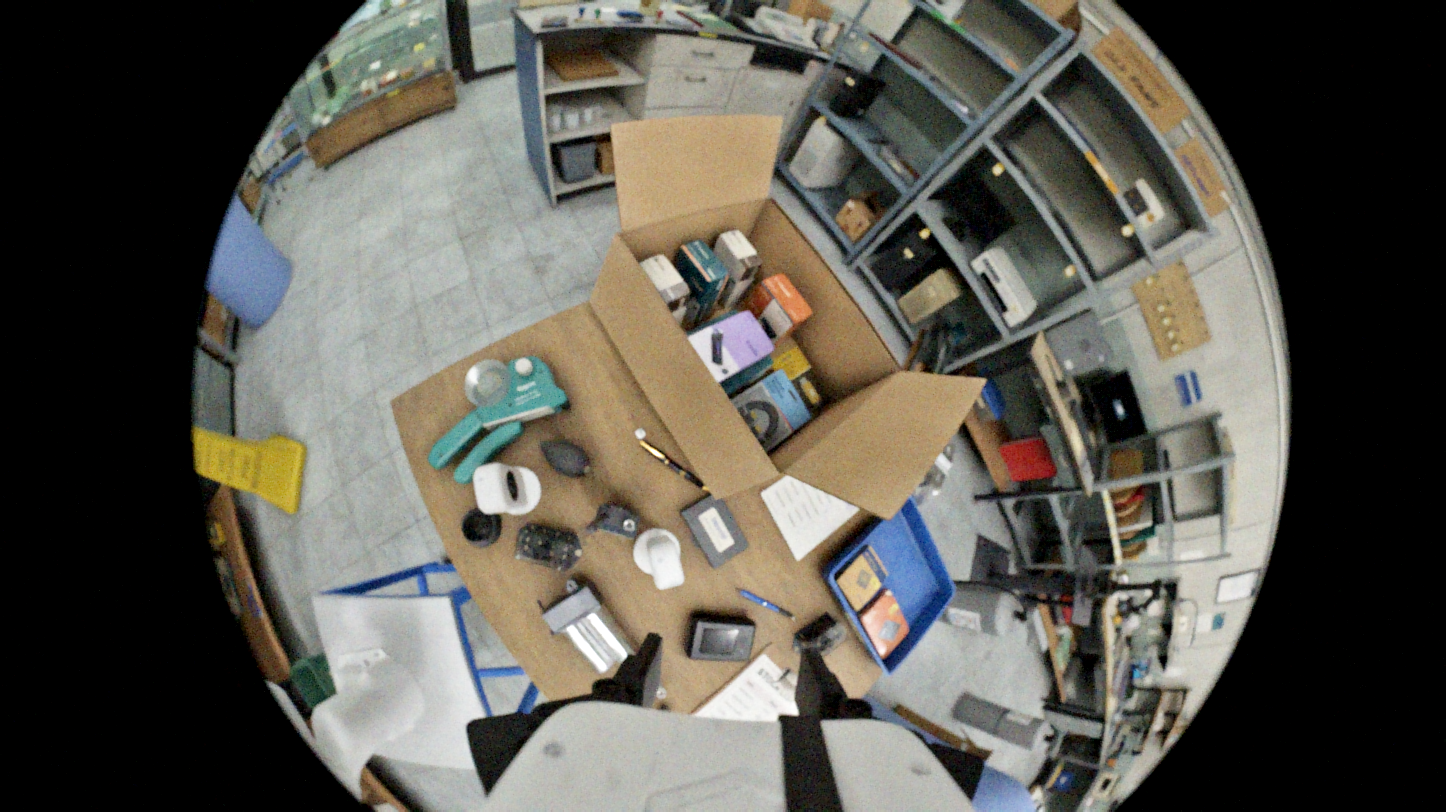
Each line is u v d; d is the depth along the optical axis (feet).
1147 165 1.841
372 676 0.754
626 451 1.645
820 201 6.276
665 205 1.324
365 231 3.092
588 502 1.504
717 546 1.612
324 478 2.233
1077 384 4.540
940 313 6.542
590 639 1.219
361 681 0.673
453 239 3.725
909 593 1.971
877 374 1.774
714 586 1.592
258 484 1.268
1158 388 3.094
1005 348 5.416
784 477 1.911
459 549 1.196
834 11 3.984
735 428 1.249
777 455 1.660
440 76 3.258
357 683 0.645
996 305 4.406
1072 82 2.041
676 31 2.640
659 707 1.285
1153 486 3.495
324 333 2.570
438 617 1.215
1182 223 1.759
